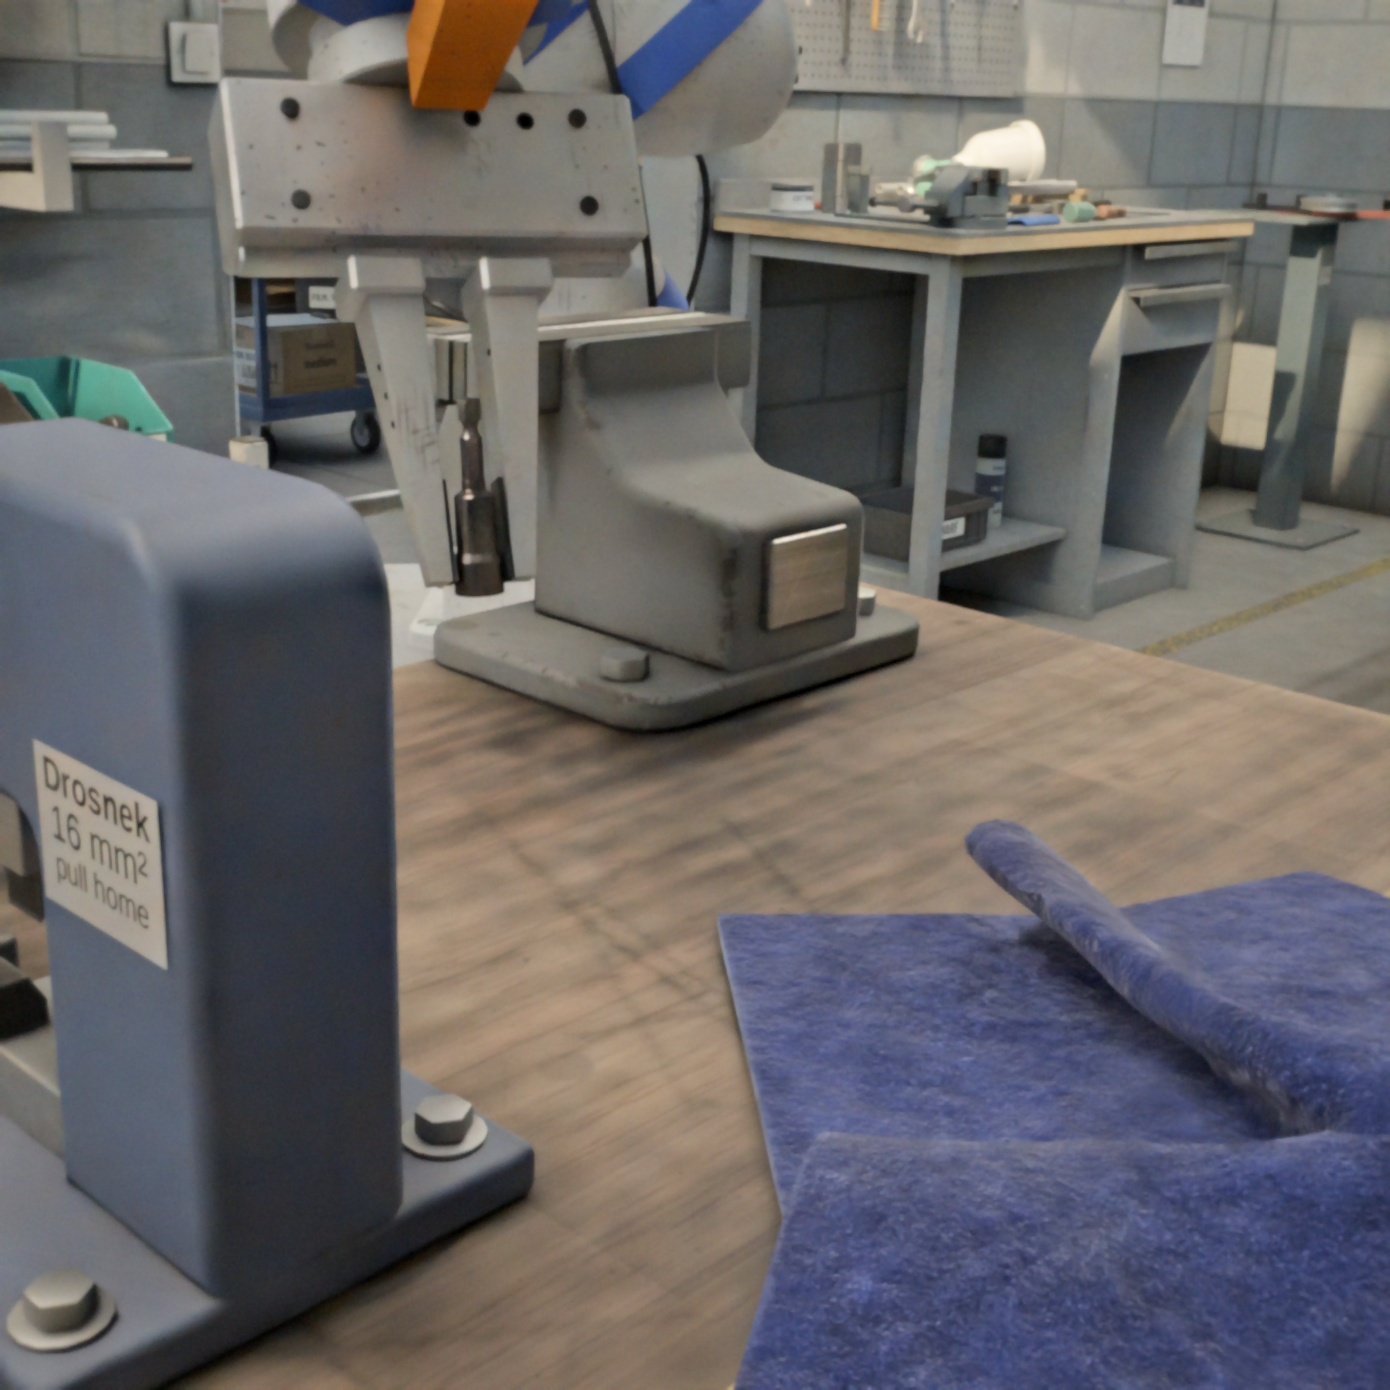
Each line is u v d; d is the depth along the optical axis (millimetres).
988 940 487
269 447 5384
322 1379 321
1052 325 4058
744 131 1015
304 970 317
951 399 3555
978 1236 335
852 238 3554
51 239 2763
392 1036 336
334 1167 333
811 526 685
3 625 321
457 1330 335
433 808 574
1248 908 511
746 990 457
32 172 2459
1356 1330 322
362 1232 344
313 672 303
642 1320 340
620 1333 336
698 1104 412
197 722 289
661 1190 380
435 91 545
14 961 429
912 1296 327
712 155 3745
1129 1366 316
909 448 4394
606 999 458
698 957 482
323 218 548
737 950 478
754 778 608
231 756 295
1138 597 4355
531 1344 332
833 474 4286
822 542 683
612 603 702
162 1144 320
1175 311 4102
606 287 981
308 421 6220
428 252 571
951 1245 334
